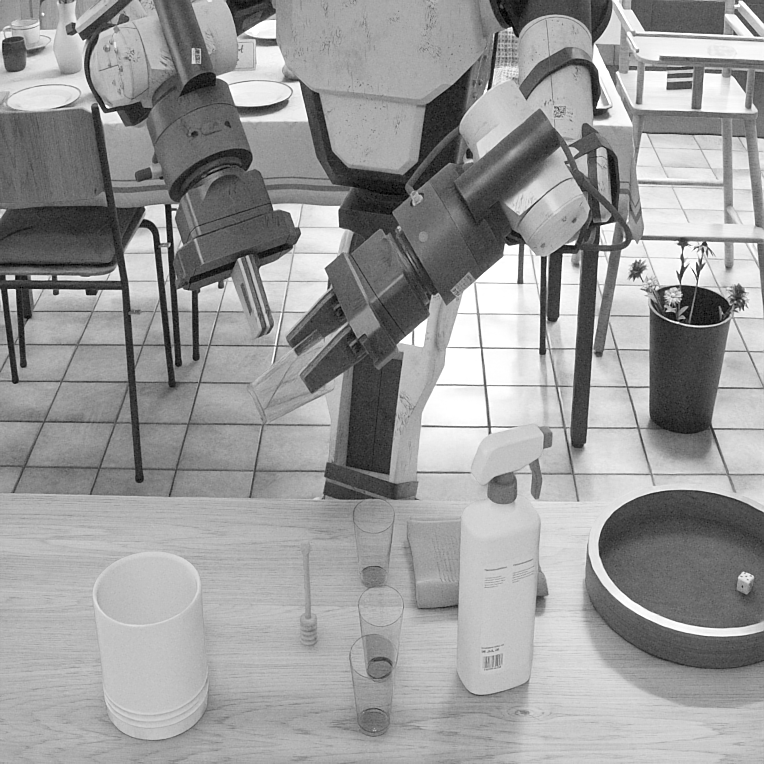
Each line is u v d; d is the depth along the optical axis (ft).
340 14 5.090
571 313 12.882
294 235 3.968
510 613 4.356
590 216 4.441
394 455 5.753
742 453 10.717
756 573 4.977
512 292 13.279
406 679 4.548
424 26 4.996
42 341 12.425
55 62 11.029
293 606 4.888
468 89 5.280
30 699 4.439
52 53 11.277
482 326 12.647
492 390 11.608
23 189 9.470
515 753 4.239
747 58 10.690
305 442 10.891
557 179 3.713
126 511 5.404
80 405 11.405
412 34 5.030
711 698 4.437
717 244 14.338
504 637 4.387
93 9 4.670
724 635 4.499
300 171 9.710
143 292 13.312
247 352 12.215
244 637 4.737
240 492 10.274
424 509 5.418
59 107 9.871
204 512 5.401
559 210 3.693
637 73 11.648
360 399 5.961
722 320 10.987
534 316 12.825
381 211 5.651
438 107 5.246
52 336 12.511
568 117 4.679
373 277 3.778
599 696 4.462
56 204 9.830
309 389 3.808
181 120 3.883
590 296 10.255
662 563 5.042
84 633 4.744
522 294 13.241
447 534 5.206
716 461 10.617
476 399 11.477
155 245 11.015
